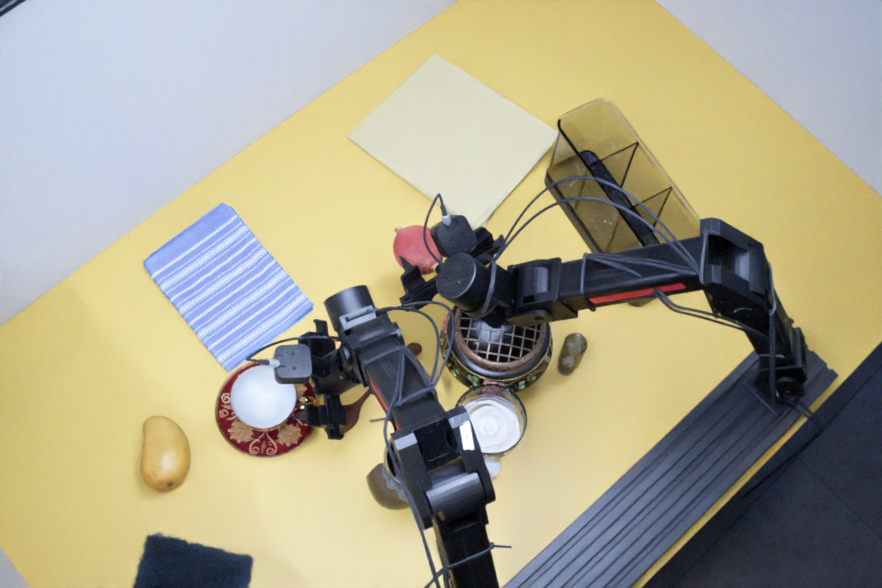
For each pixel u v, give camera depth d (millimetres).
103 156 1531
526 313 1374
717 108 1872
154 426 1543
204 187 1764
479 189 1748
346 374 1448
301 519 1547
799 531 2353
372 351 1314
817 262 1754
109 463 1568
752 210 1789
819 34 1689
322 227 1743
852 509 2378
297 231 1738
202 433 1594
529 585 1489
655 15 1951
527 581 1491
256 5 1531
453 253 1425
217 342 1642
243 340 1646
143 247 1715
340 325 1424
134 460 1572
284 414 1587
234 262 1700
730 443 1578
